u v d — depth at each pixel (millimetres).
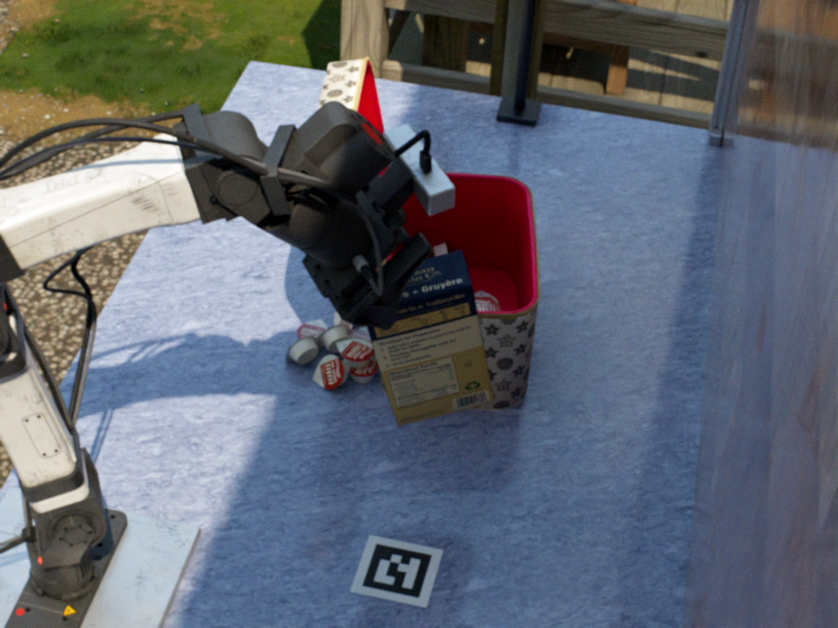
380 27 3077
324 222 1199
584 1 2967
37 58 3610
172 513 1517
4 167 3224
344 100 1573
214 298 1794
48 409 1250
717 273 1793
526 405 1675
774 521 913
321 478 1569
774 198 1249
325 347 1735
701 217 1982
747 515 1061
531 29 2061
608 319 1802
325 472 1576
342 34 3104
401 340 1368
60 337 2788
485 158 2064
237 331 1749
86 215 1124
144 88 3514
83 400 1641
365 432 1627
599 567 1490
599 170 2057
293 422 1633
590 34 3003
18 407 1227
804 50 1177
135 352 1710
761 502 995
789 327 1008
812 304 911
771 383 1058
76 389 1339
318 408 1653
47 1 3844
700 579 1328
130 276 1819
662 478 1594
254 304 1789
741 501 1117
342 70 1632
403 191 1239
